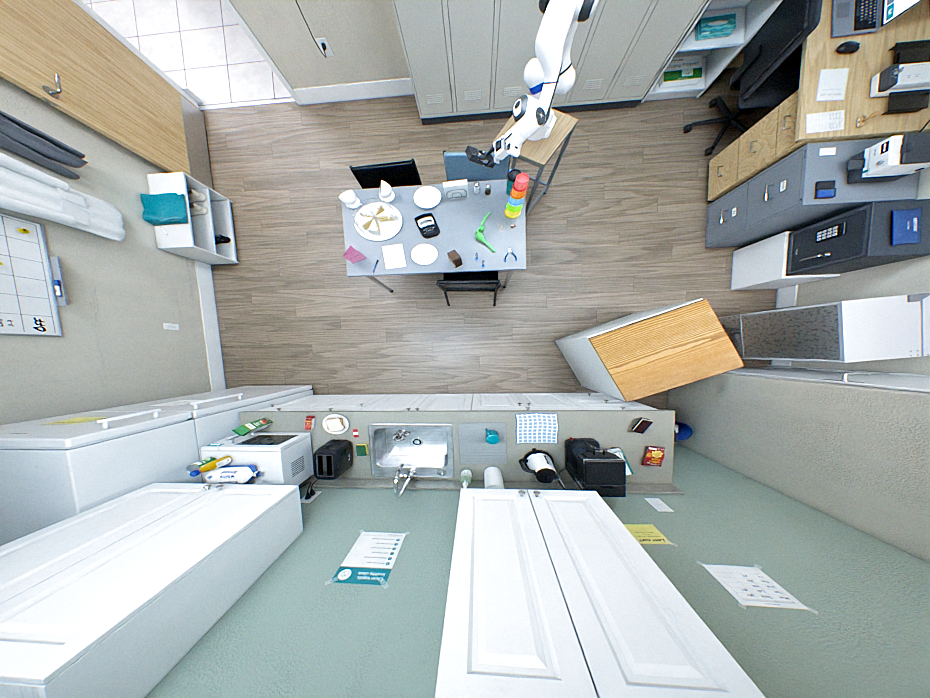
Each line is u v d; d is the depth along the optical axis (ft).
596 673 1.714
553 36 3.262
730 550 3.731
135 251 6.905
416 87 6.711
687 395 7.386
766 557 3.597
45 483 3.630
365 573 3.468
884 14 4.786
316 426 5.891
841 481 4.273
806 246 5.993
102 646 2.015
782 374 5.930
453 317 8.398
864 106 5.042
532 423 5.531
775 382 5.182
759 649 2.520
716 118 7.034
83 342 5.948
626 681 1.678
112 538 3.075
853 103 5.050
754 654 2.481
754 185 6.273
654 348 5.611
